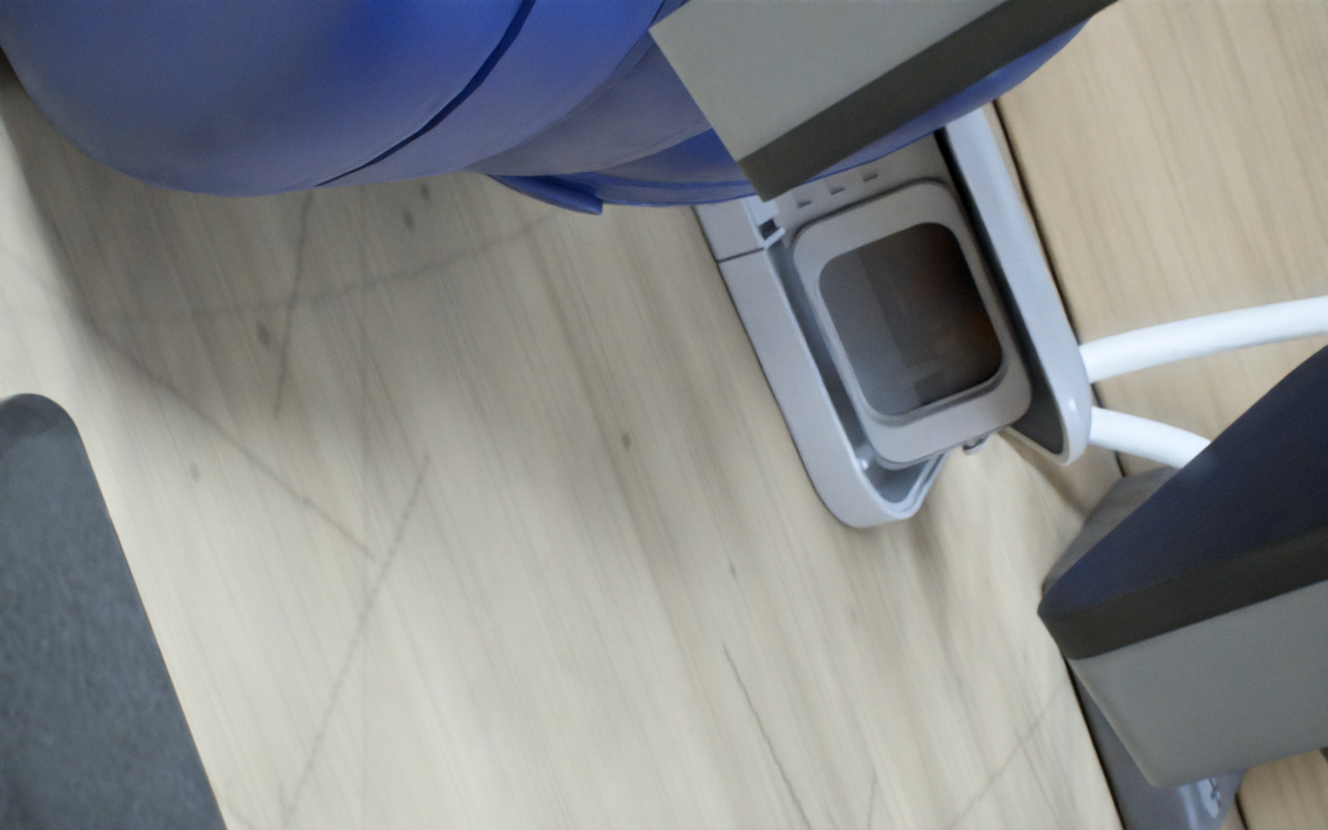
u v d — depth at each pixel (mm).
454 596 375
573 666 396
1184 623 110
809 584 470
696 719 424
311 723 340
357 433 365
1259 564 106
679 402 446
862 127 108
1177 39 598
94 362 322
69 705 238
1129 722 114
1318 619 106
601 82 294
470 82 286
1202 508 116
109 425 321
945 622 515
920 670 500
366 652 354
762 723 442
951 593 521
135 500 322
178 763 248
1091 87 604
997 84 359
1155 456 572
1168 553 113
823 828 451
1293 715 109
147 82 297
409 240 388
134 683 246
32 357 313
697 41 111
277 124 287
